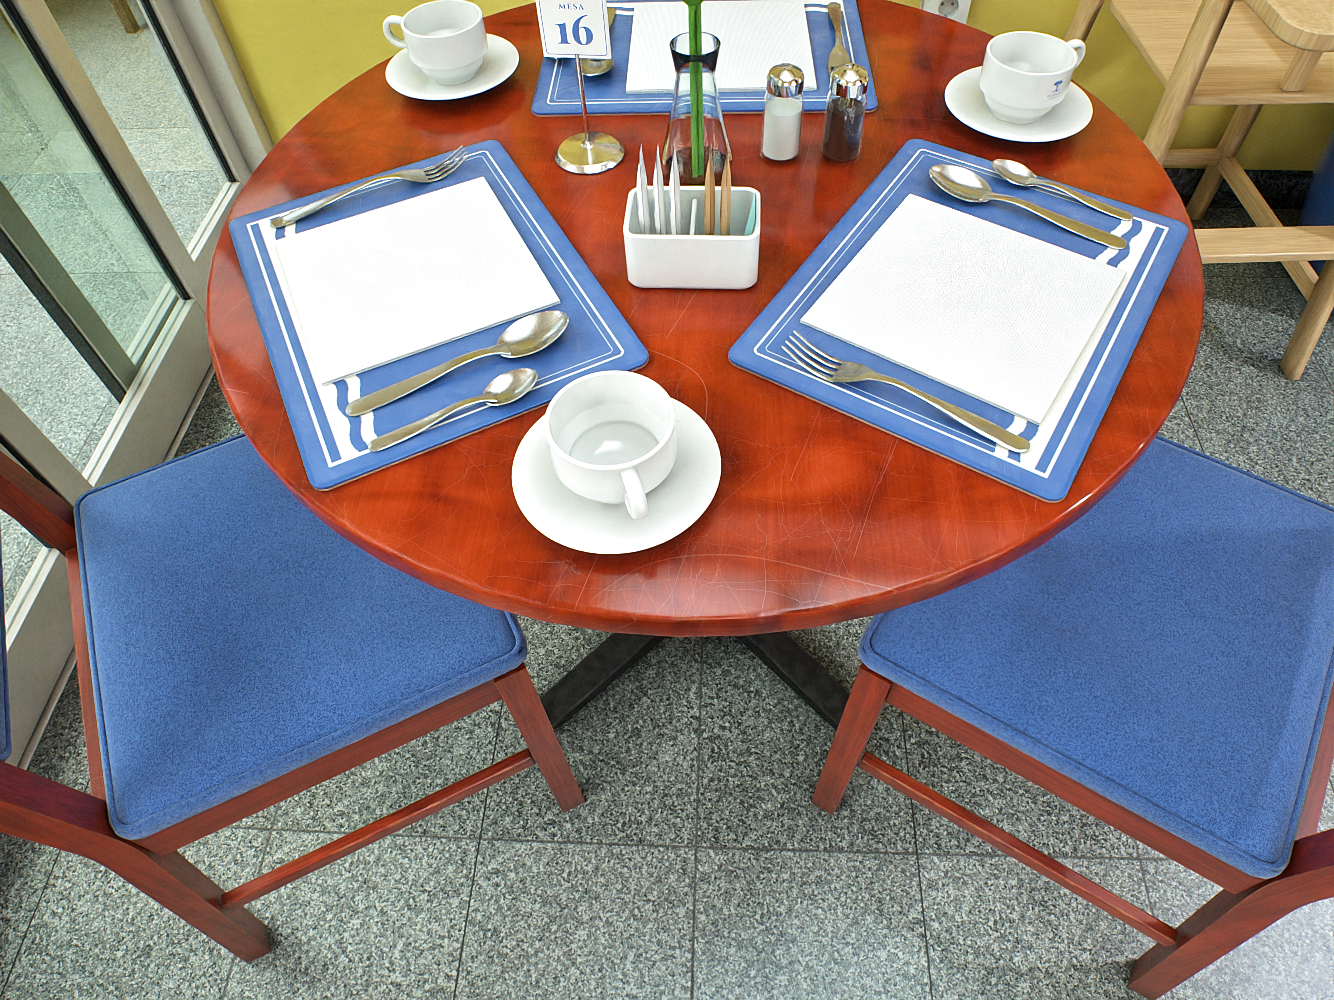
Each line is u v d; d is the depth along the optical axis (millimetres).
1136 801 744
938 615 848
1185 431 1592
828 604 556
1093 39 1692
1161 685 793
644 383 585
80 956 1123
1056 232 760
